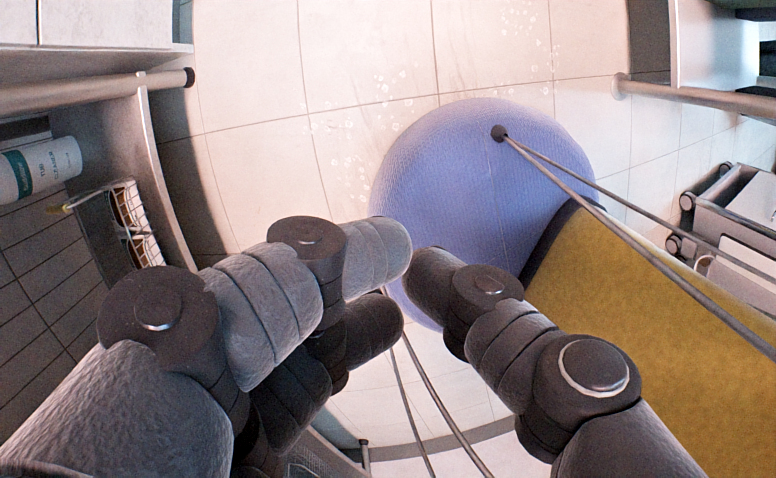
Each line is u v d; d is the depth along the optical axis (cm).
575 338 6.0
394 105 58.2
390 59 56.3
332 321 5.3
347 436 64.4
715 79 65.9
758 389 13.3
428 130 48.9
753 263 62.2
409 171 44.8
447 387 76.5
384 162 51.6
